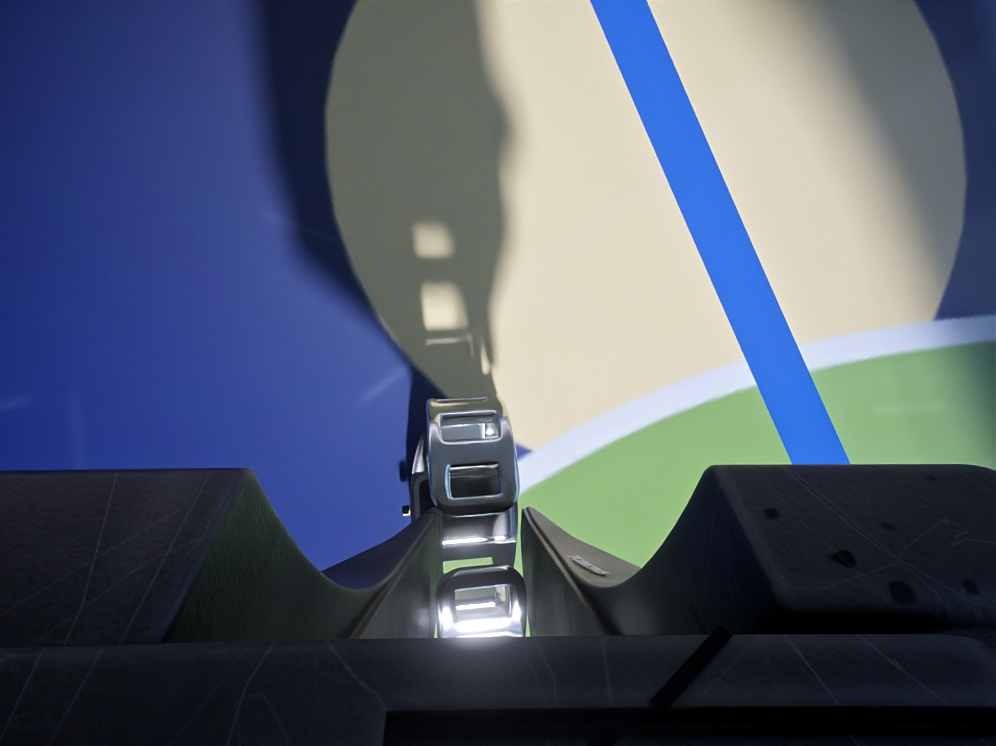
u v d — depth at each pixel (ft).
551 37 0.628
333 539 0.561
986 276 0.665
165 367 0.555
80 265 0.554
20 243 0.550
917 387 0.645
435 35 0.613
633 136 0.630
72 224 0.556
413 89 0.605
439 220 0.598
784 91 0.655
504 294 0.599
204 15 0.586
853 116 0.662
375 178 0.593
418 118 0.604
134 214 0.563
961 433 0.646
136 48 0.576
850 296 0.644
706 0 0.652
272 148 0.584
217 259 0.569
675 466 0.606
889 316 0.648
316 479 0.563
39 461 0.537
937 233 0.663
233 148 0.579
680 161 0.633
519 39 0.623
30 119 0.560
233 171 0.577
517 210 0.608
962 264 0.663
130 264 0.559
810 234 0.645
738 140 0.644
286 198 0.581
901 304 0.651
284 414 0.565
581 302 0.608
